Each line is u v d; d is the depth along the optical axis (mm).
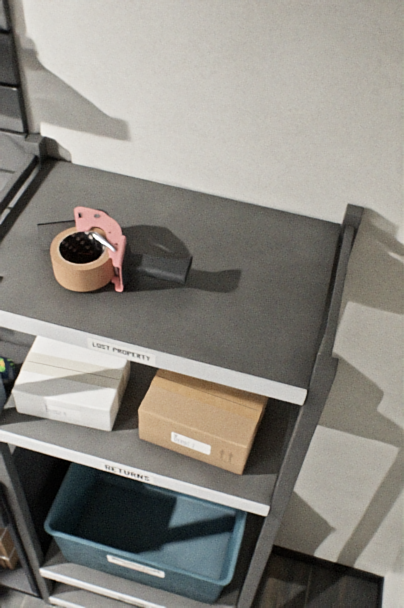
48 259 1111
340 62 1011
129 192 1238
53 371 1347
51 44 1120
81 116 1212
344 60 1007
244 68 1059
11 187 1187
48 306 1044
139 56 1093
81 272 1028
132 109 1172
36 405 1334
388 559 2180
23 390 1313
